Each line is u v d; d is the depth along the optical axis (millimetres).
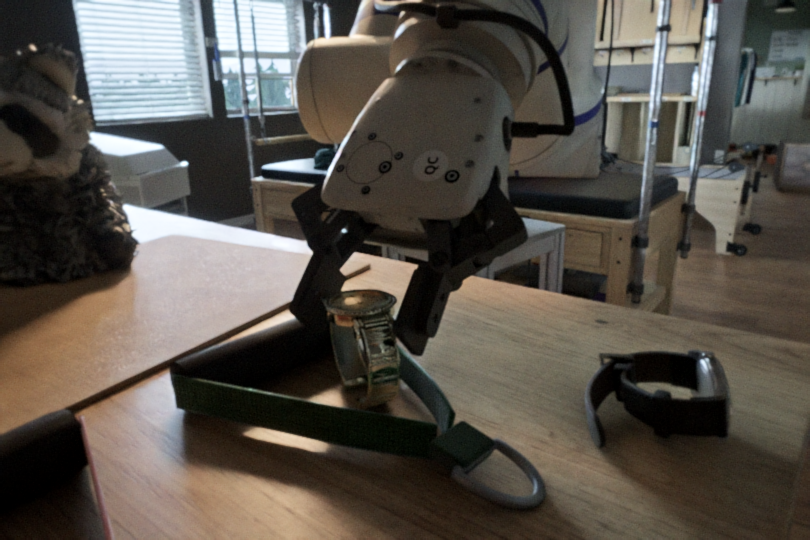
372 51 522
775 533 224
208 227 753
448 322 432
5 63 468
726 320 2630
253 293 492
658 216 2231
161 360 373
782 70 10375
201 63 4288
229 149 4527
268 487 258
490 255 308
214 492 256
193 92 4267
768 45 10409
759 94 8962
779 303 2811
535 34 314
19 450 244
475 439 265
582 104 1112
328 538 228
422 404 322
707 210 3587
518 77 366
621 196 2091
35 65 478
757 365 355
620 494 248
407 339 291
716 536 224
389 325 298
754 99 9018
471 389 336
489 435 292
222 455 281
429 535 228
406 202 319
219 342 408
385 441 272
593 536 225
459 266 304
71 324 436
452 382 345
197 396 307
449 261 300
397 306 466
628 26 5446
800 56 10161
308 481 261
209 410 306
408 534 229
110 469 273
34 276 525
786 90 8741
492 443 266
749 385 333
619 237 2013
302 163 3250
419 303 298
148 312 455
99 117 3802
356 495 251
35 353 388
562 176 1256
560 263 1390
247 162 4680
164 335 412
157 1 3970
